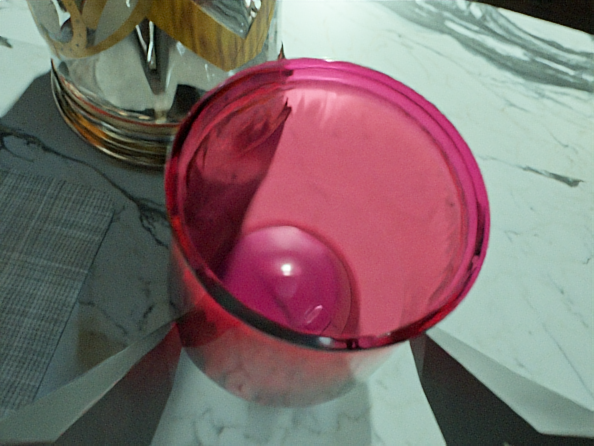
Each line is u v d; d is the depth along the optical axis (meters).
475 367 0.088
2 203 0.159
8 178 0.164
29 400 0.132
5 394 0.131
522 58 0.248
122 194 0.169
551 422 0.068
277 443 0.138
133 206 0.168
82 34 0.122
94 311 0.148
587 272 0.187
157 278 0.157
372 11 0.245
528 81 0.239
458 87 0.228
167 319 0.151
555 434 0.063
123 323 0.148
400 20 0.246
